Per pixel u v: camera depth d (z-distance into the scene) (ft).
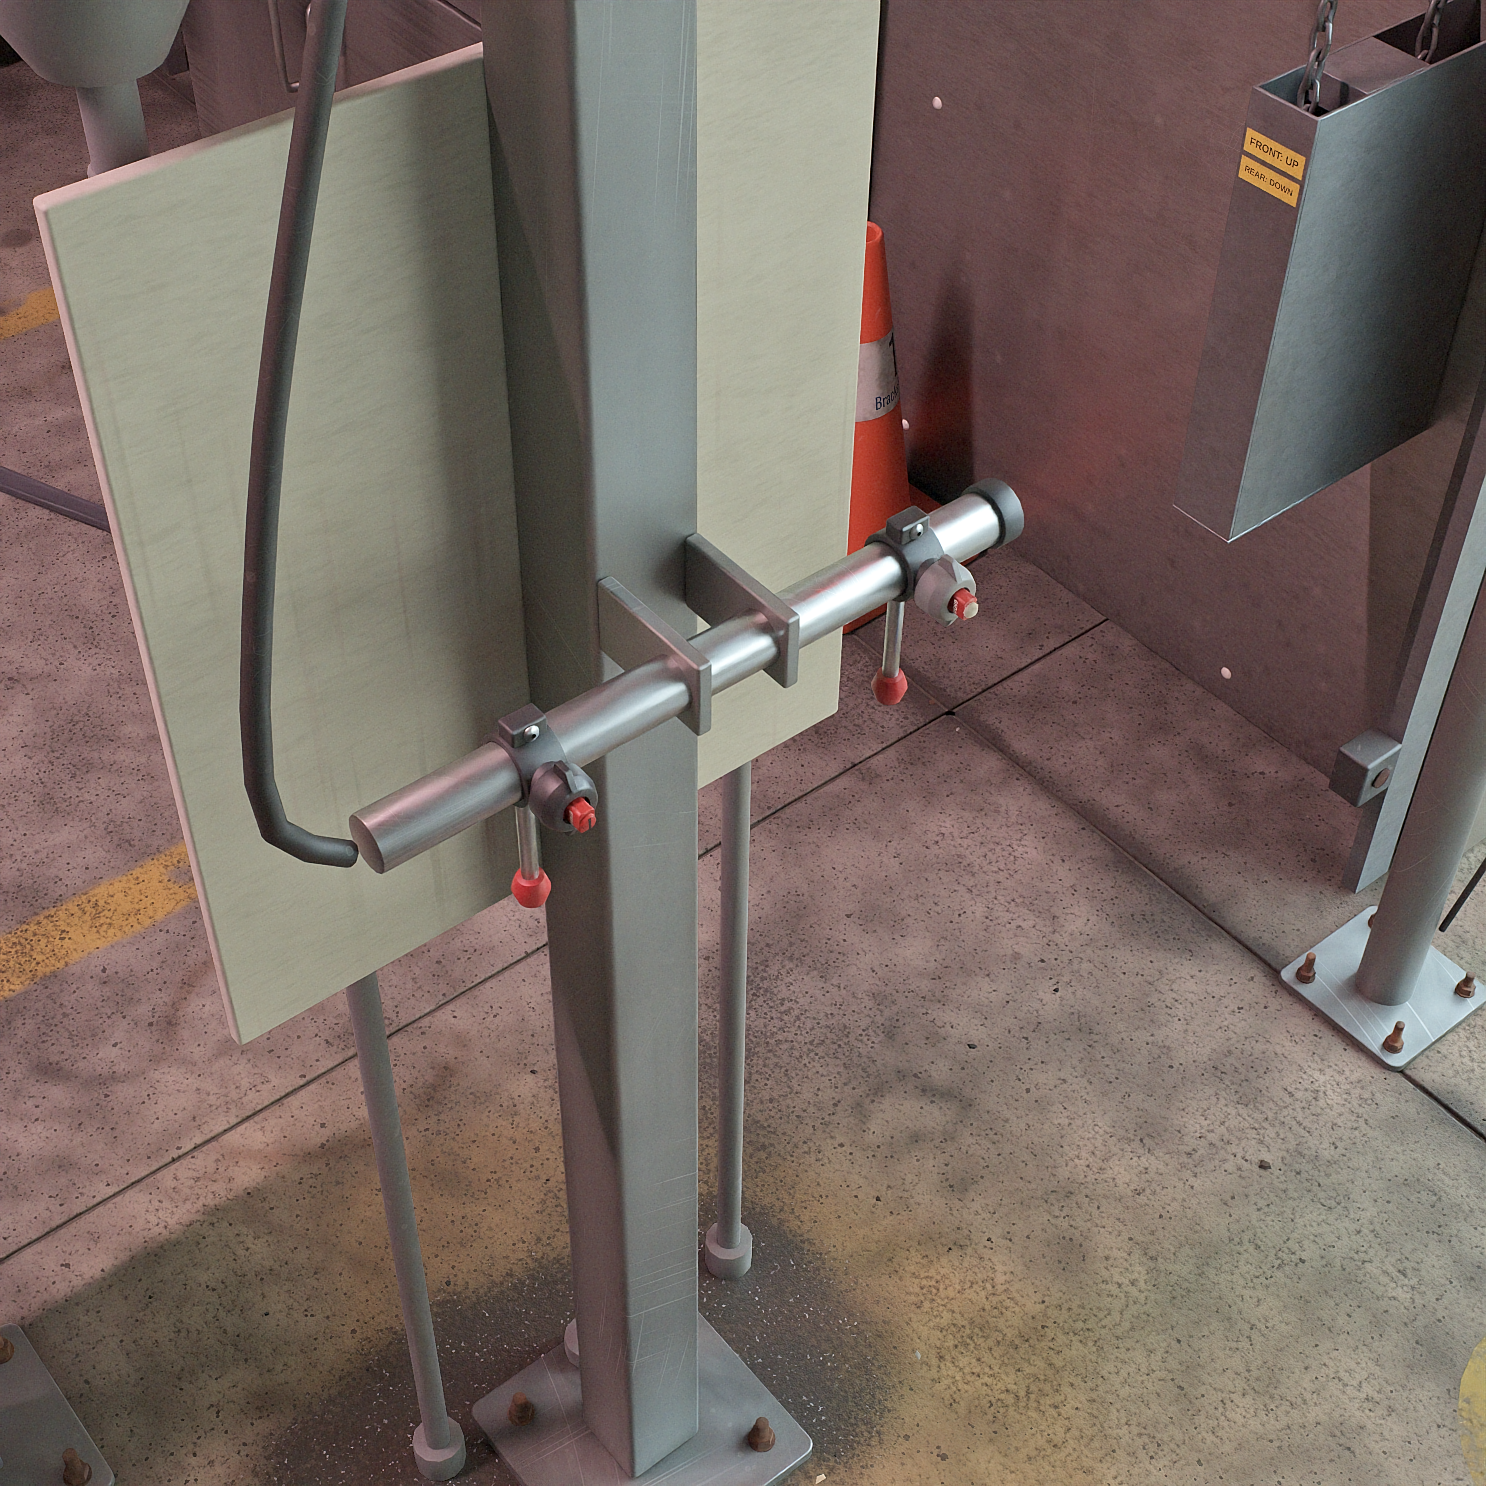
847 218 4.188
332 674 3.989
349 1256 6.802
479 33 7.551
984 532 4.132
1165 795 8.259
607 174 3.397
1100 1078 7.322
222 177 3.252
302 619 3.863
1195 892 7.915
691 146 3.477
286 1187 6.977
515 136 3.443
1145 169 7.677
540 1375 6.475
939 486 9.471
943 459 9.363
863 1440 6.387
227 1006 4.346
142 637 3.661
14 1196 6.941
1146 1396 6.498
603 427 3.711
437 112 3.436
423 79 3.385
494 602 4.159
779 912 7.822
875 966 7.652
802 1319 6.666
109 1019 7.444
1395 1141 7.157
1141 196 7.750
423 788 3.591
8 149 11.498
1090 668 8.755
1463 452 7.082
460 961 7.644
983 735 8.484
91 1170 7.013
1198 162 7.466
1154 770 8.352
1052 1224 6.916
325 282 3.482
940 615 4.016
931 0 8.166
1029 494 8.999
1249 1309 6.710
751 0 3.722
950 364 9.037
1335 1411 6.472
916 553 4.036
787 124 3.943
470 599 4.112
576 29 3.202
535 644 4.231
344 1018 7.460
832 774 8.315
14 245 10.846
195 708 3.819
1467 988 7.530
